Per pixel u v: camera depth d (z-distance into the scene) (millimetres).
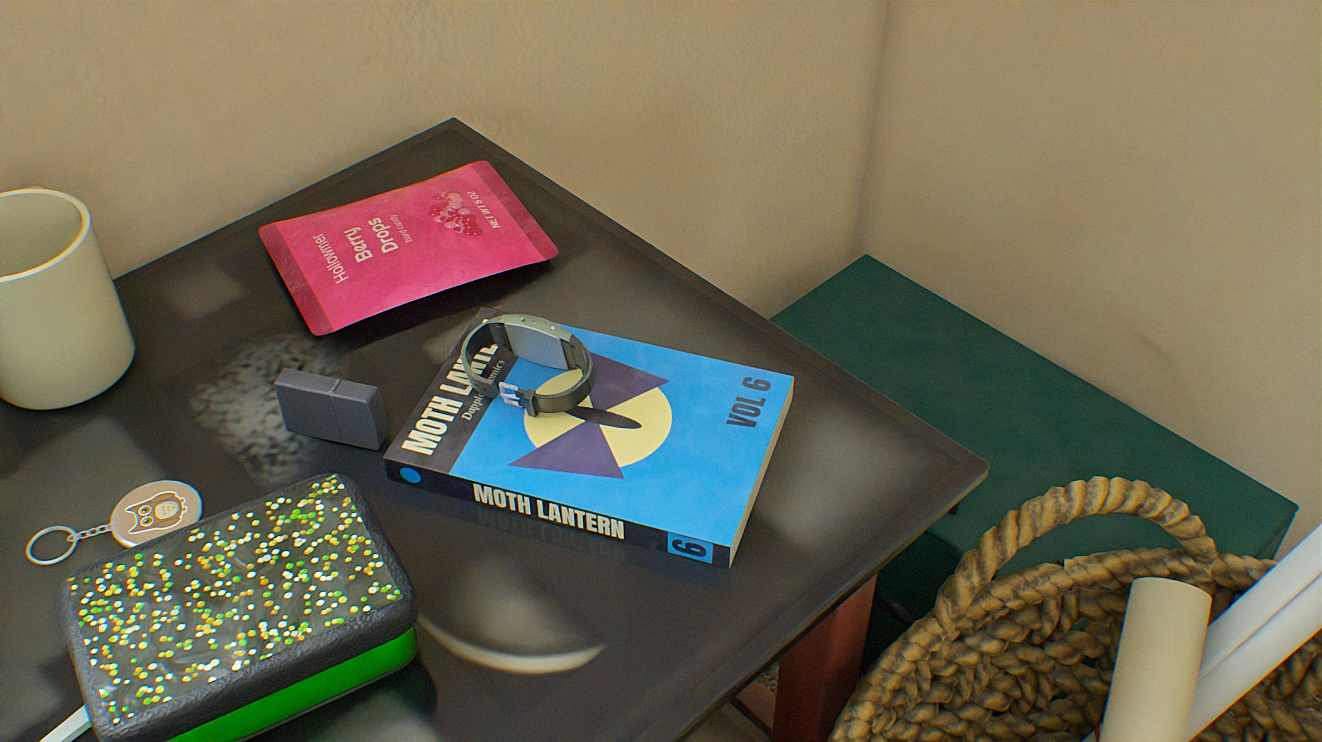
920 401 1263
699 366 736
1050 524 836
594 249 841
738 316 794
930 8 1286
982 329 1338
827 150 1384
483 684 608
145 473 703
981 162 1334
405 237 814
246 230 857
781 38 1226
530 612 637
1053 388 1276
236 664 558
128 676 554
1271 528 1149
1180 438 1227
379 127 939
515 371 734
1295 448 1223
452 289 813
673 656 618
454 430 701
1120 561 896
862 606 817
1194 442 1308
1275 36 1046
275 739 587
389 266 798
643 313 796
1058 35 1194
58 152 776
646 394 720
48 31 735
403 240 813
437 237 816
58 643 625
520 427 702
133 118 799
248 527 613
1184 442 1223
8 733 590
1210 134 1130
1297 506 1169
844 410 736
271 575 593
